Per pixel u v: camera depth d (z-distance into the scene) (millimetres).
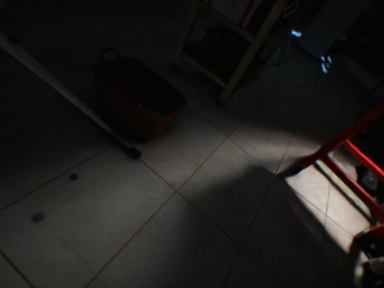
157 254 703
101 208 727
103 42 1376
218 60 1473
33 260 575
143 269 660
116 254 660
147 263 675
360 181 1436
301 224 1030
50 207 670
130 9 1868
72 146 831
